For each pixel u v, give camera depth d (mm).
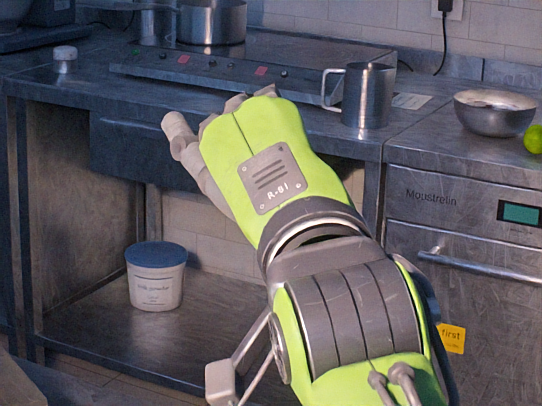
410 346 545
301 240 602
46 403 1079
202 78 2594
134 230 3369
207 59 2637
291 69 2550
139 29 3041
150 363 2758
